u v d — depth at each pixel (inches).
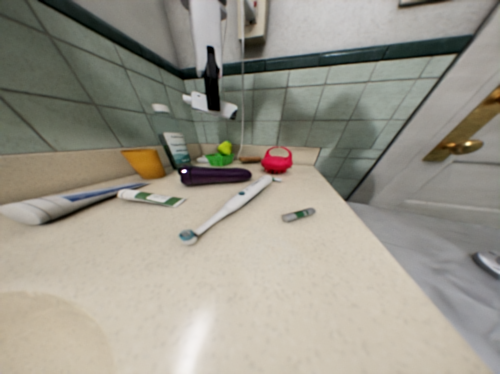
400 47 11.21
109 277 3.79
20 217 5.44
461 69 11.07
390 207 22.05
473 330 5.17
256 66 14.33
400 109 13.82
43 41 7.61
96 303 3.24
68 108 8.96
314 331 2.81
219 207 7.62
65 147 9.20
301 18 11.83
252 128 18.99
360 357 2.49
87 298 3.33
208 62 9.03
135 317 2.97
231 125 19.41
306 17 11.73
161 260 4.33
